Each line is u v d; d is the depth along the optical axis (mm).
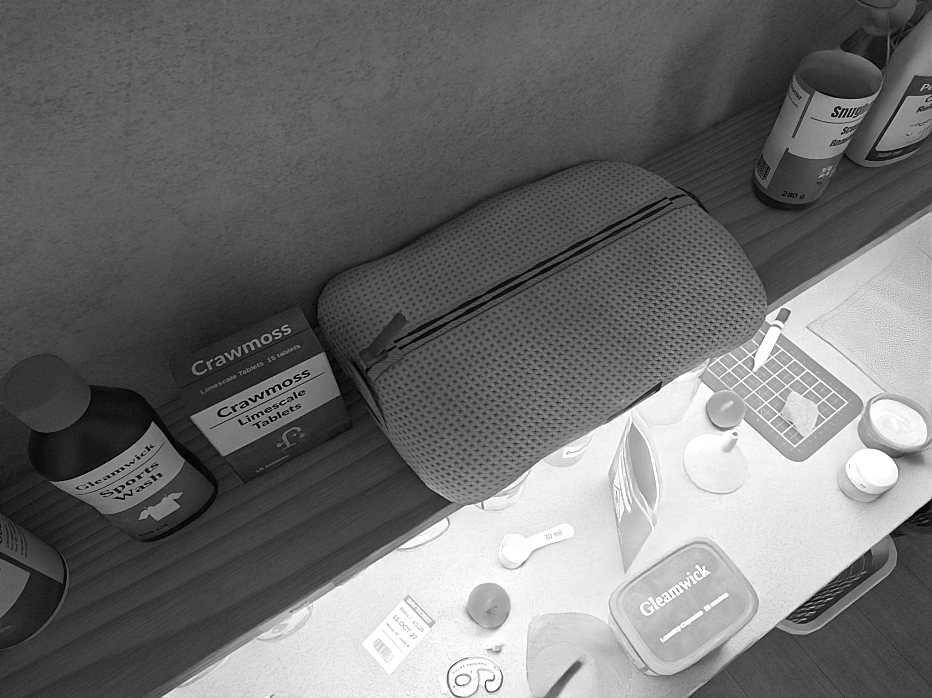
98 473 417
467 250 562
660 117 700
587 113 629
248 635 484
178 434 570
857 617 1692
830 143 614
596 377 501
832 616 1445
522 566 929
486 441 477
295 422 515
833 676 1620
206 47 391
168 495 480
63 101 369
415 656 870
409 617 895
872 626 1679
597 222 564
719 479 965
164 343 539
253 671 867
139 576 504
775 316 1151
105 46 361
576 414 496
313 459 553
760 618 881
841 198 698
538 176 656
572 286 528
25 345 467
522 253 548
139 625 484
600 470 1005
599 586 911
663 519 960
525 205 586
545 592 909
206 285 520
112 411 404
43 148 381
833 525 946
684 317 533
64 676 467
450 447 471
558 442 496
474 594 870
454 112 535
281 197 499
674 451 1018
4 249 410
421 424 476
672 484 988
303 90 446
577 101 608
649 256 543
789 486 980
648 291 534
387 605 907
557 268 535
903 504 960
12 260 418
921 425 985
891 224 675
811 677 1620
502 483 484
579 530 955
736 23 657
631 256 543
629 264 539
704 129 766
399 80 483
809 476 988
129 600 495
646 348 523
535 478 1001
